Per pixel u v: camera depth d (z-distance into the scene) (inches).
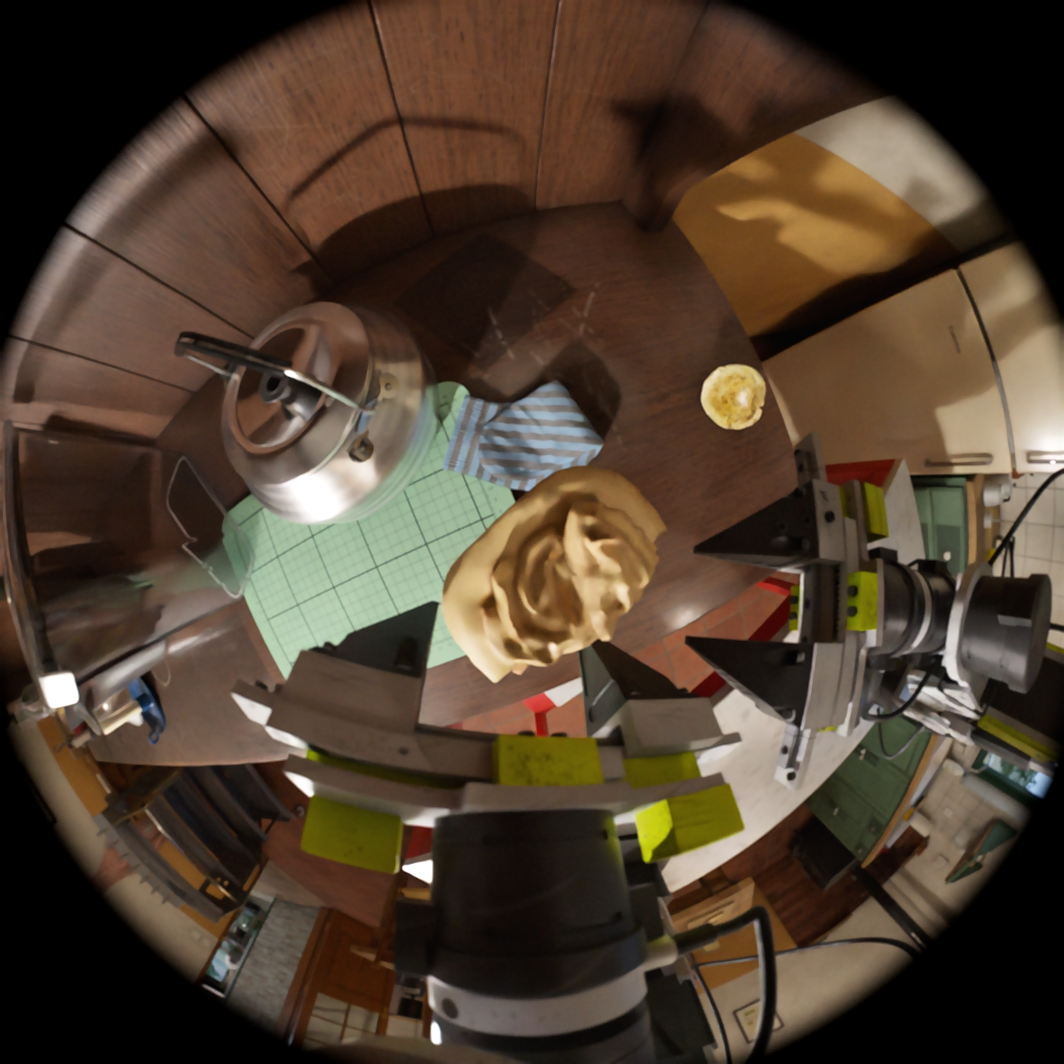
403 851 50.62
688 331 10.29
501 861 1.99
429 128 3.98
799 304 29.55
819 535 4.85
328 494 7.28
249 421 5.99
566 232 9.56
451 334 9.73
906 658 4.82
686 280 10.07
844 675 4.09
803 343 32.03
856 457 31.63
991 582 2.20
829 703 4.04
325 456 6.32
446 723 10.93
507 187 7.53
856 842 32.23
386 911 34.19
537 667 10.96
